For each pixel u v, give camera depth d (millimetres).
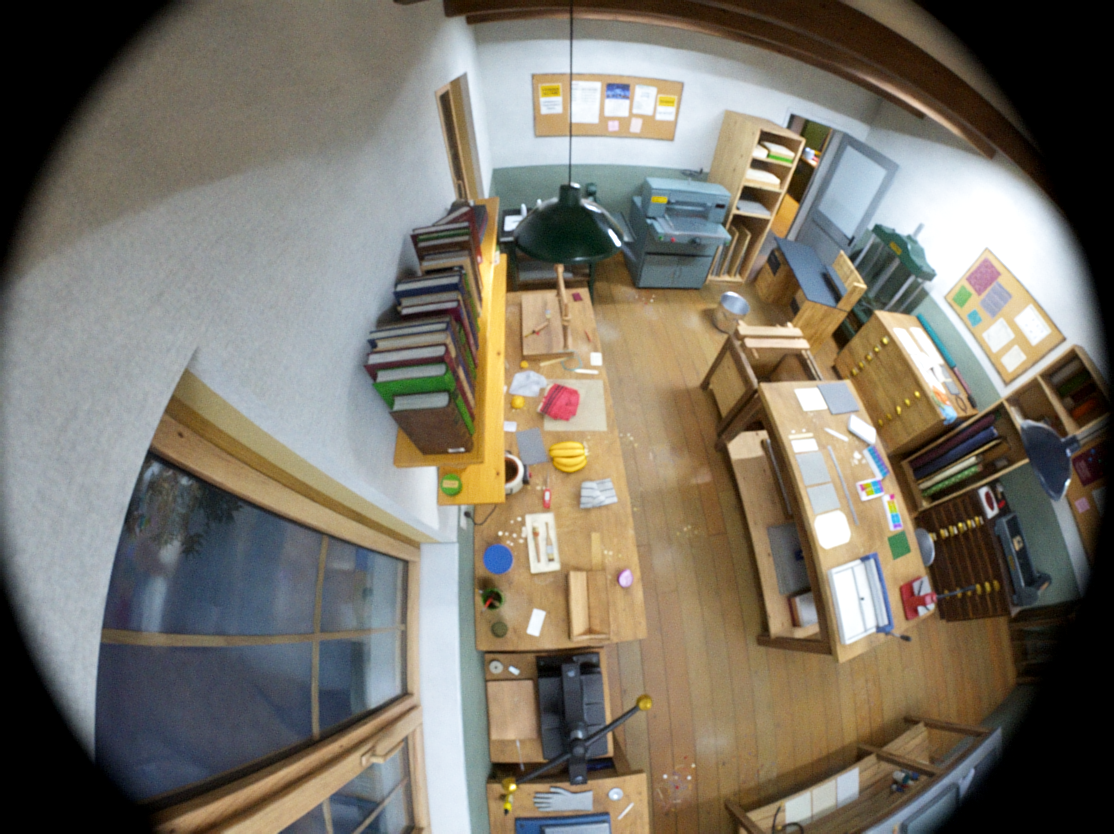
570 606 1259
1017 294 1161
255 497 451
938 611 1672
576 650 1383
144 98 107
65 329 103
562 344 1985
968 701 1145
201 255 233
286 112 305
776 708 1599
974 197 1298
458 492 1041
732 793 1319
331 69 371
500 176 3126
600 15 1412
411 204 873
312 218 427
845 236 2804
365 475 614
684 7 915
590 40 1911
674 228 2732
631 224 3419
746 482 2270
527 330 2052
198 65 143
